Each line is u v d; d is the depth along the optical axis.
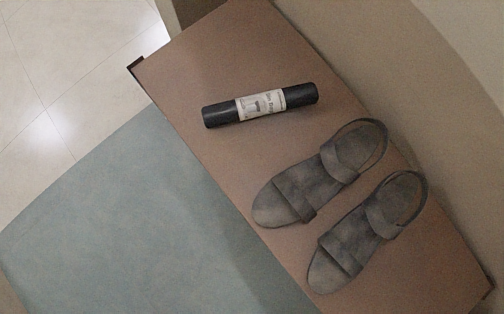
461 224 0.661
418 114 0.572
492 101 0.388
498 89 0.364
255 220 0.637
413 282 0.634
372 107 0.703
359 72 0.655
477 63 0.373
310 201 0.646
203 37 0.711
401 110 0.613
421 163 0.669
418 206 0.657
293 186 0.610
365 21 0.527
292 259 0.644
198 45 0.708
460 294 0.627
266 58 0.703
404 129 0.647
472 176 0.531
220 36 0.711
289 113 0.686
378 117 0.709
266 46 0.707
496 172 0.462
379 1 0.463
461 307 0.623
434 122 0.543
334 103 0.689
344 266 0.588
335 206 0.659
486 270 0.656
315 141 0.677
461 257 0.640
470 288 0.629
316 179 0.651
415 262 0.641
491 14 0.299
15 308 1.212
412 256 0.642
